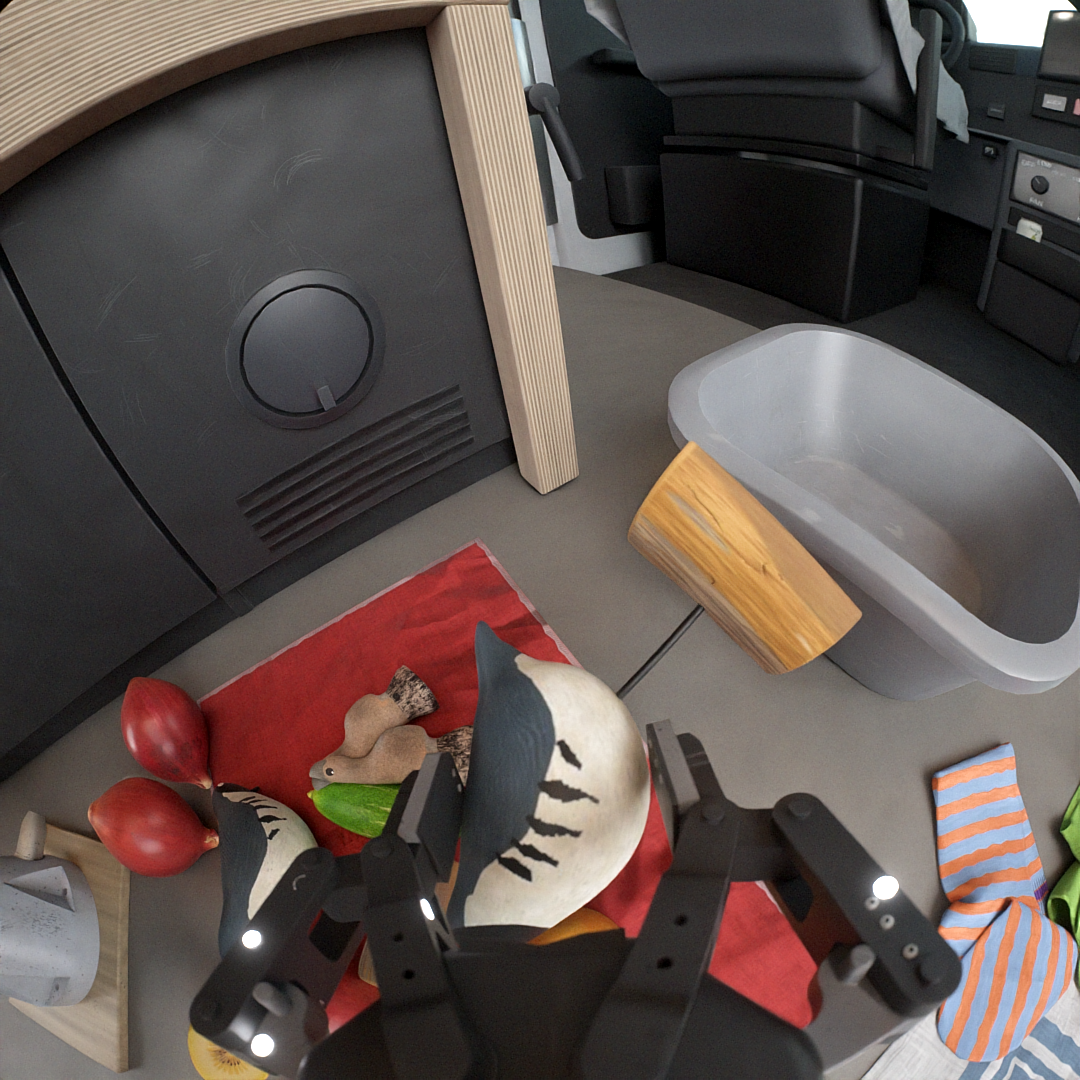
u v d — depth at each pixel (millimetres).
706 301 665
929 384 257
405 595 334
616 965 53
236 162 142
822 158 416
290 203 177
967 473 254
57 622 209
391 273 240
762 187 536
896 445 306
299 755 255
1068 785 129
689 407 238
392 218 216
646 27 396
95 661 246
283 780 243
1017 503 212
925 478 292
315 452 286
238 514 275
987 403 220
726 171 569
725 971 143
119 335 159
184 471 233
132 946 142
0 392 117
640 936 54
